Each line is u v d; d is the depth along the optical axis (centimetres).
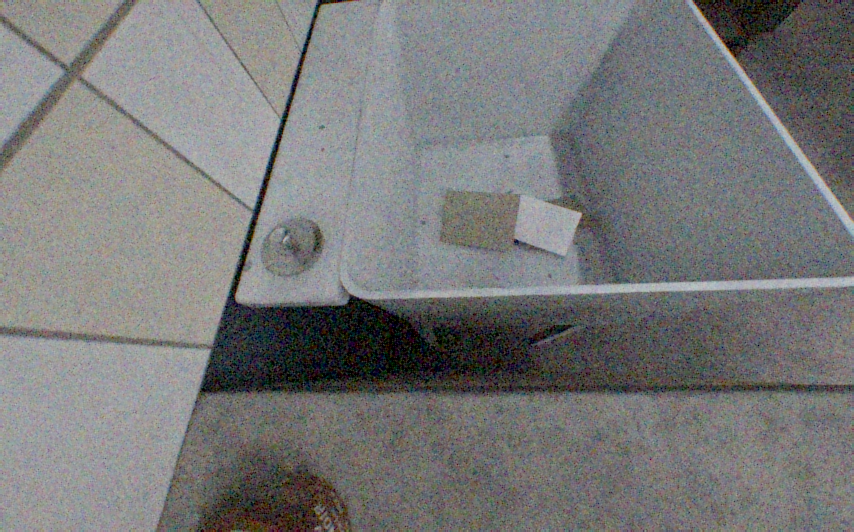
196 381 22.0
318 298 24.9
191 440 20.9
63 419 14.5
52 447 14.0
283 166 31.6
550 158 67.3
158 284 19.4
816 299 99.6
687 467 17.8
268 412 21.2
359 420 20.5
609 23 48.1
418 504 18.2
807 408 18.5
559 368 97.8
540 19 47.5
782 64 147.5
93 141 16.1
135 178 18.2
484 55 52.7
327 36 41.6
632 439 18.6
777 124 28.0
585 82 57.5
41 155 14.0
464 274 57.1
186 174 21.8
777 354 93.7
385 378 43.9
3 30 12.9
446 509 18.0
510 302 26.9
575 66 54.6
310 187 30.0
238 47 27.8
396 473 19.0
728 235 32.6
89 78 16.0
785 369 91.8
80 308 15.3
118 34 17.5
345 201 28.8
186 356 21.2
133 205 18.0
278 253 26.0
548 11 46.5
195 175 22.6
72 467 14.7
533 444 19.0
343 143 32.2
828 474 17.0
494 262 57.6
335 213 28.3
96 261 16.0
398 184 49.4
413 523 17.8
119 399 16.9
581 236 58.2
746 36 127.0
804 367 91.6
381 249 36.9
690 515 16.8
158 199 19.6
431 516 17.9
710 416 18.7
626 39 49.0
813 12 162.1
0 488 12.4
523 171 66.4
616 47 50.9
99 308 16.1
